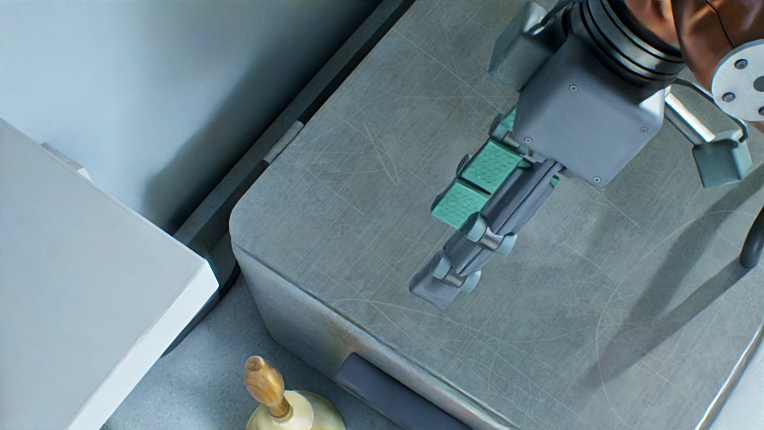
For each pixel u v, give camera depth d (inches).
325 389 38.52
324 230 33.64
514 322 31.71
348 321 32.84
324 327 33.89
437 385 31.79
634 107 23.25
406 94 35.59
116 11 32.62
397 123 35.12
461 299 32.20
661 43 22.89
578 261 32.39
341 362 35.68
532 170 25.27
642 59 23.04
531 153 24.82
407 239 33.24
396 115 35.26
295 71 42.54
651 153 33.79
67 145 33.79
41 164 20.76
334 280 32.85
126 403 38.93
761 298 31.27
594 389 30.56
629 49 22.98
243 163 41.13
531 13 24.58
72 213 20.20
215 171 41.42
